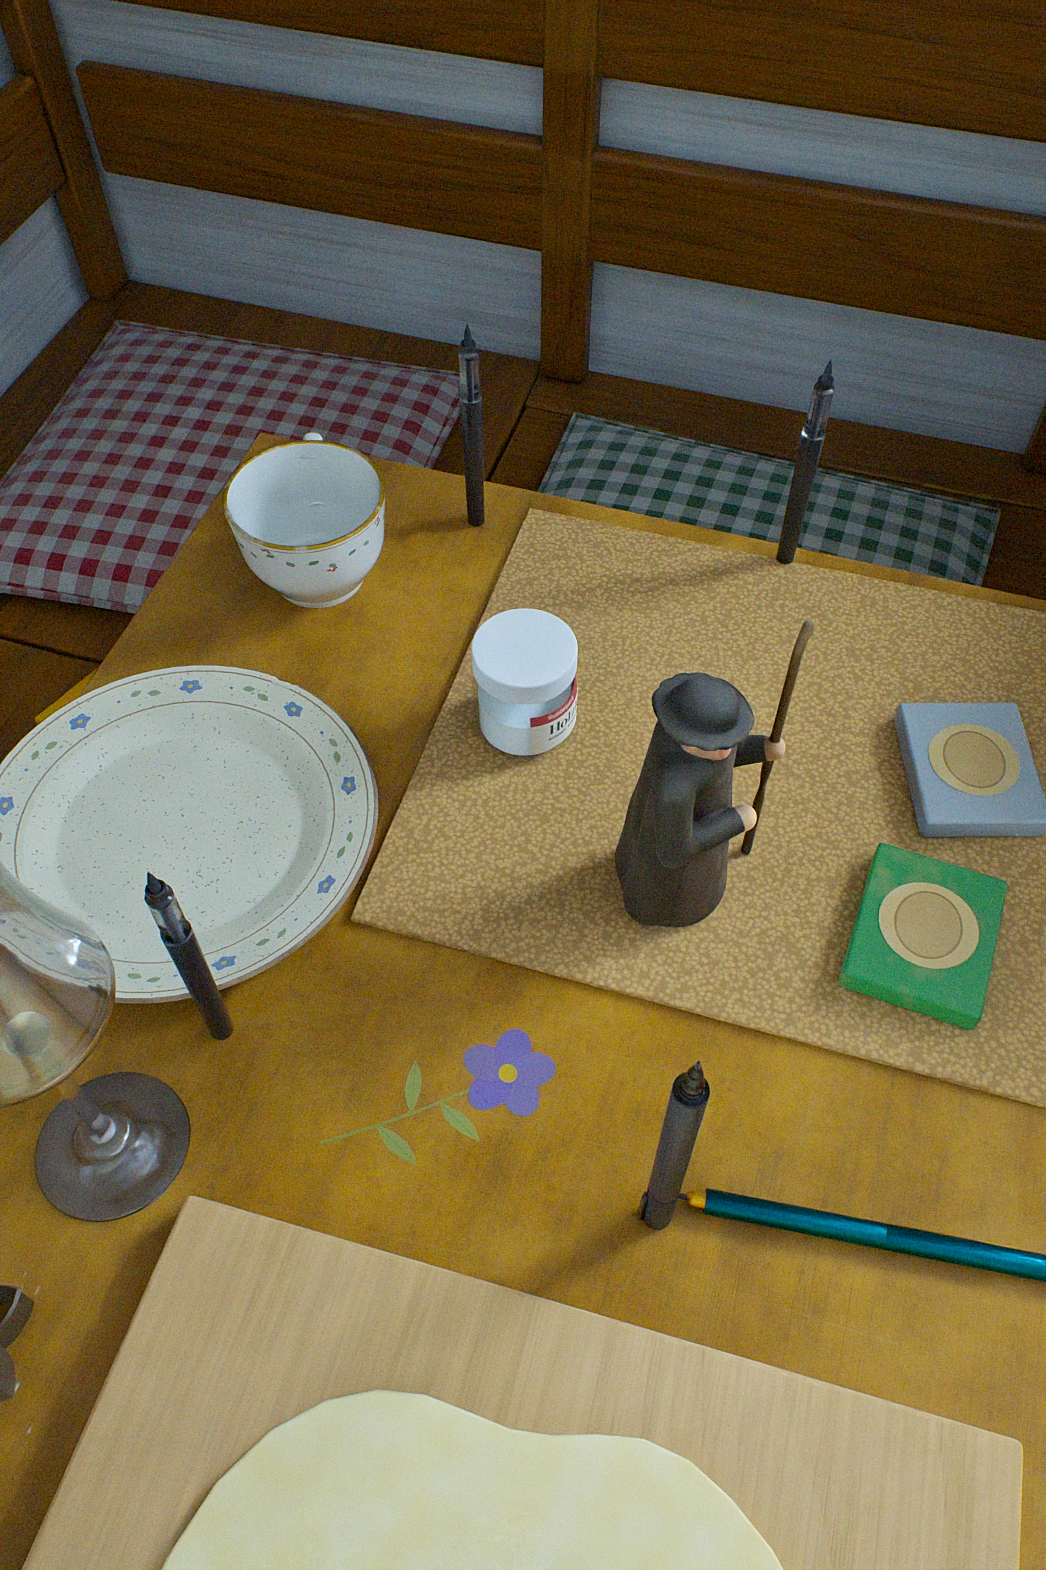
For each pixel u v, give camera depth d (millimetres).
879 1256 488
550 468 1139
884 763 624
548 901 577
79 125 1206
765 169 1064
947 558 1053
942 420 1199
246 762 621
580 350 1211
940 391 1176
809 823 603
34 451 1142
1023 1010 545
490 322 1270
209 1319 459
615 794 613
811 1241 491
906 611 686
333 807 596
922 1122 520
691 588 696
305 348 1277
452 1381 447
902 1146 514
